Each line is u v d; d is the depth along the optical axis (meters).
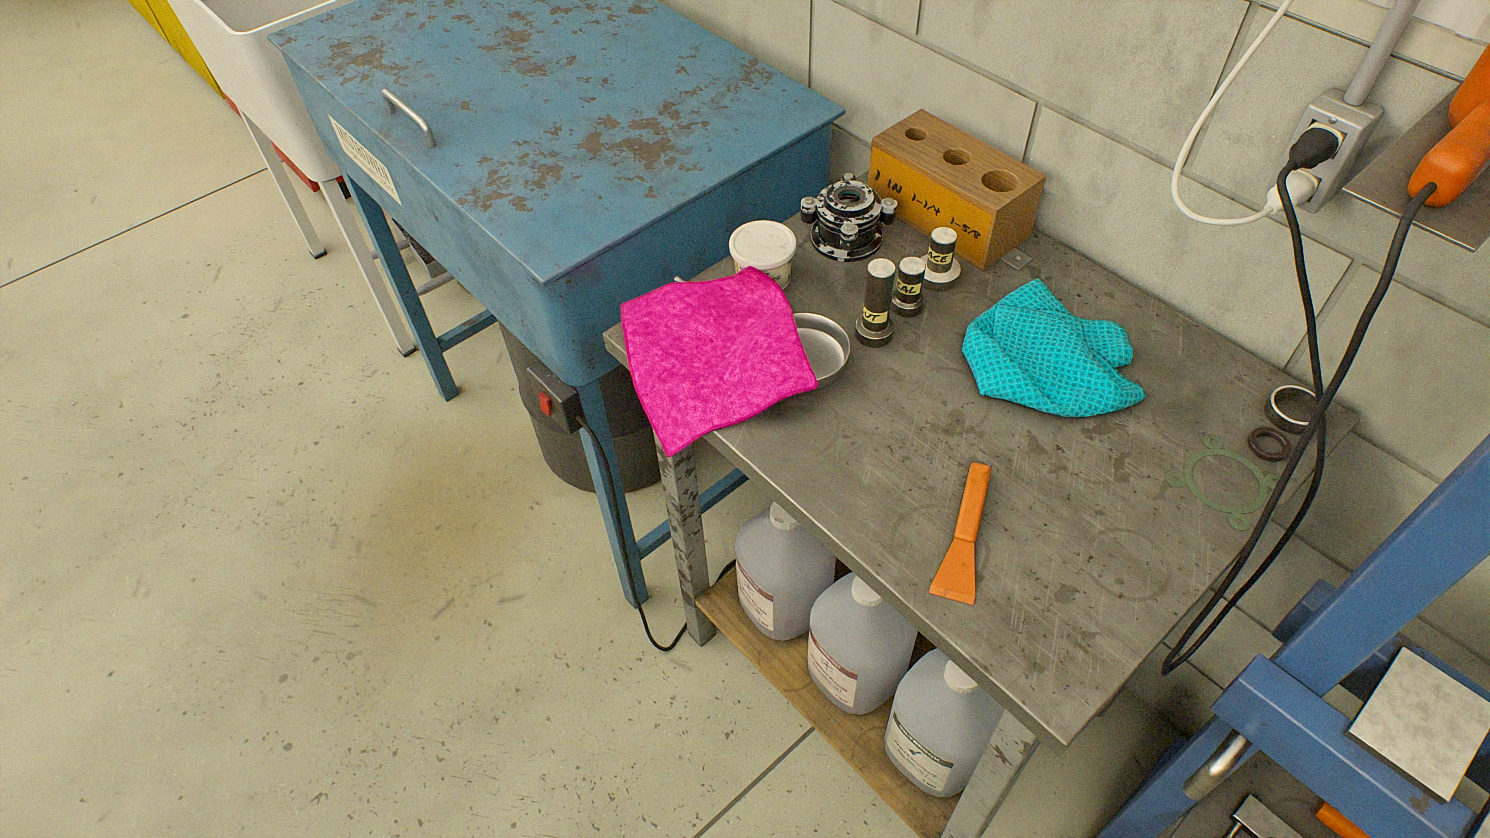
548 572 1.913
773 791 1.627
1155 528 0.960
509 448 2.118
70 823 1.625
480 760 1.675
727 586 1.658
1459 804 0.830
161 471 2.103
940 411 1.064
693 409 1.070
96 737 1.720
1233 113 0.982
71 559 1.963
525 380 1.806
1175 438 1.031
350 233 2.019
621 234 1.179
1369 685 0.950
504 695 1.750
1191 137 0.893
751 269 1.143
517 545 1.956
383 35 1.504
